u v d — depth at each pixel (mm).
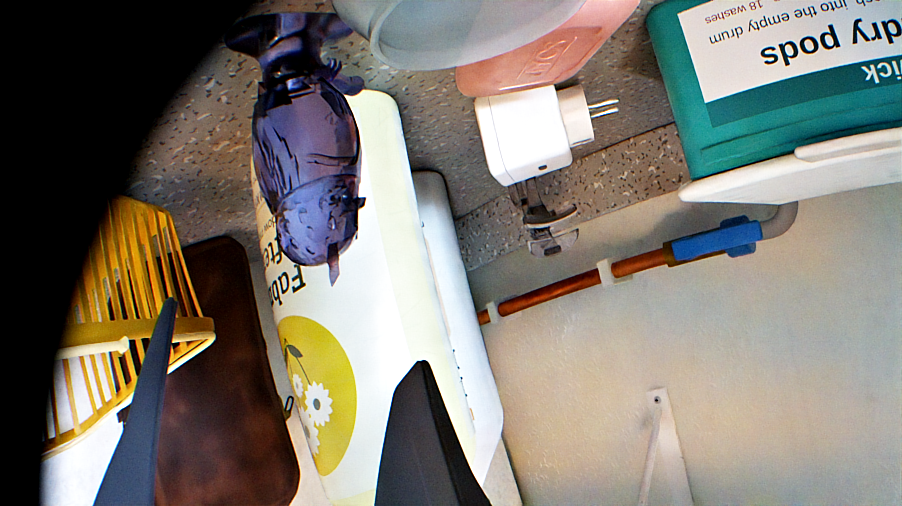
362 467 227
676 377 564
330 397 216
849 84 190
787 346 508
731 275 502
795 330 499
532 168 293
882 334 469
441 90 236
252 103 146
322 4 111
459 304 392
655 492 626
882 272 447
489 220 553
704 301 522
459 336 392
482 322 582
